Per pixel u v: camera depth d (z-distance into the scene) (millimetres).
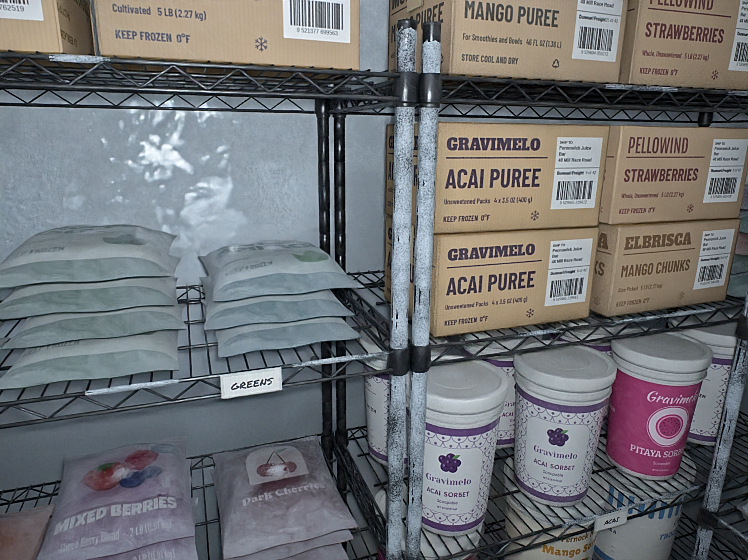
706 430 1226
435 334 804
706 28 832
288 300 760
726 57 860
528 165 786
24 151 943
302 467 939
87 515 763
